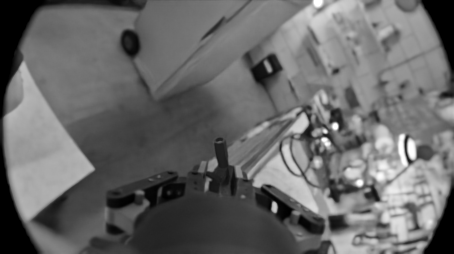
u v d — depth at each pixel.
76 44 1.266
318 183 1.145
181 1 1.145
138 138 1.405
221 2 1.016
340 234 1.024
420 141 1.217
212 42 1.125
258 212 0.067
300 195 0.928
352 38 2.265
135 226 0.089
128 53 1.516
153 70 1.505
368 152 1.460
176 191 0.150
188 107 1.851
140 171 1.338
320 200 1.085
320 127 1.602
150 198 0.127
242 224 0.056
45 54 1.093
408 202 0.862
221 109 2.195
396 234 0.743
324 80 2.679
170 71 1.377
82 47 1.293
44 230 0.841
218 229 0.052
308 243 0.108
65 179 0.433
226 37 1.087
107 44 1.447
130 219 0.099
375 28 2.069
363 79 2.411
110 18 1.531
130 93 1.471
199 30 1.150
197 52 1.202
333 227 1.047
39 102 0.436
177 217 0.059
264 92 3.108
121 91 1.422
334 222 1.038
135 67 1.573
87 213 1.027
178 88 1.603
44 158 0.413
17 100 0.211
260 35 1.515
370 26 2.029
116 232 0.106
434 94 1.619
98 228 1.041
